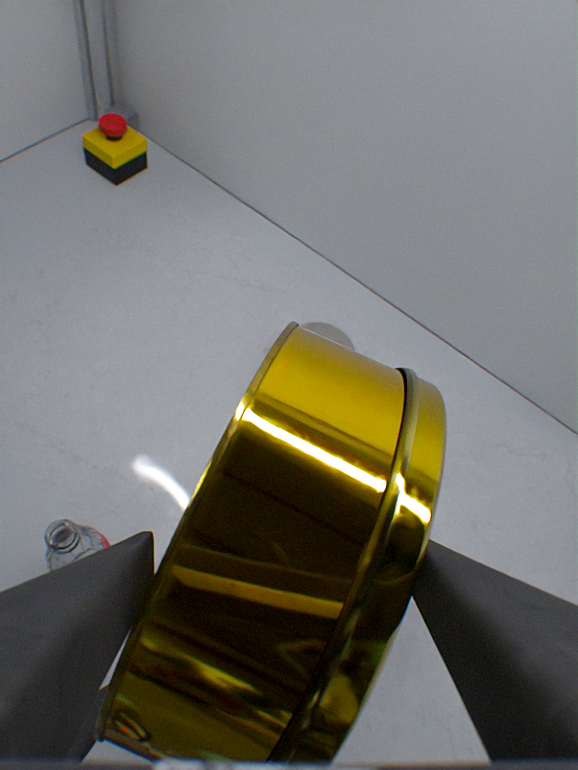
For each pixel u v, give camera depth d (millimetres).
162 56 719
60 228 722
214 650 120
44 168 773
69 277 682
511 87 486
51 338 632
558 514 647
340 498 129
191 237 759
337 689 119
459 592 107
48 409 586
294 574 122
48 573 112
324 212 732
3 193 734
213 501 124
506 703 81
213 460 127
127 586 122
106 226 738
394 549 125
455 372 730
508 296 641
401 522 128
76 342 636
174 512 557
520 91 484
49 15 683
